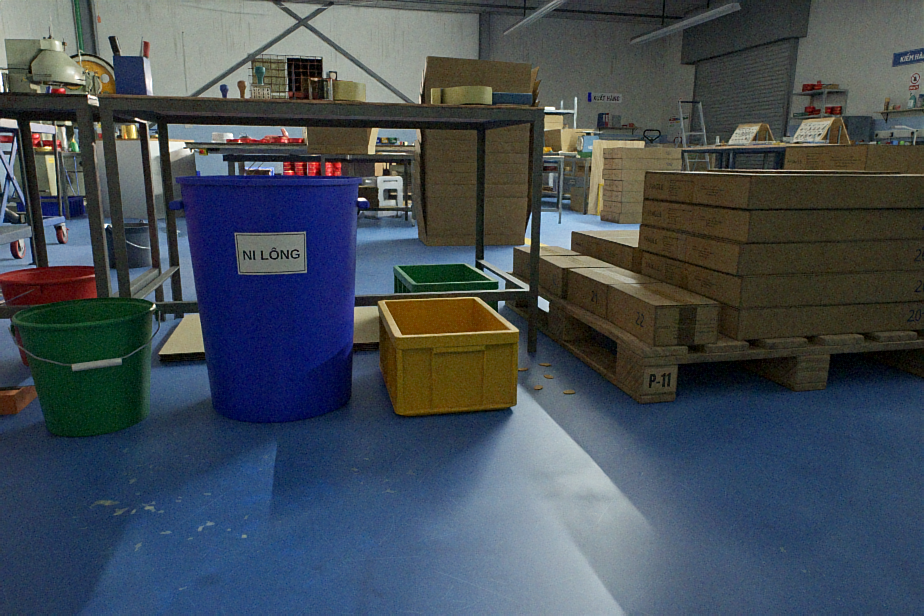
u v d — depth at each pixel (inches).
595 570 38.50
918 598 36.31
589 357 77.64
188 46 545.67
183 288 121.16
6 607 34.86
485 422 60.20
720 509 45.44
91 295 75.65
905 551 40.72
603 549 40.60
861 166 99.27
